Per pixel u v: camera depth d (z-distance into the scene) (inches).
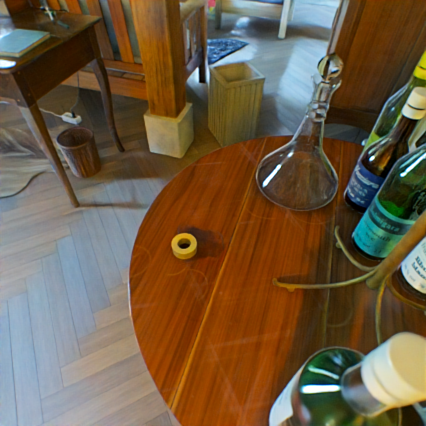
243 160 30.81
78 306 51.06
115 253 58.04
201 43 93.11
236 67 74.73
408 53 63.11
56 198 67.02
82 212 64.52
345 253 22.65
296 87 102.24
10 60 43.04
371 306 20.90
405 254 15.87
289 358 18.61
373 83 69.17
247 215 26.07
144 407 41.81
